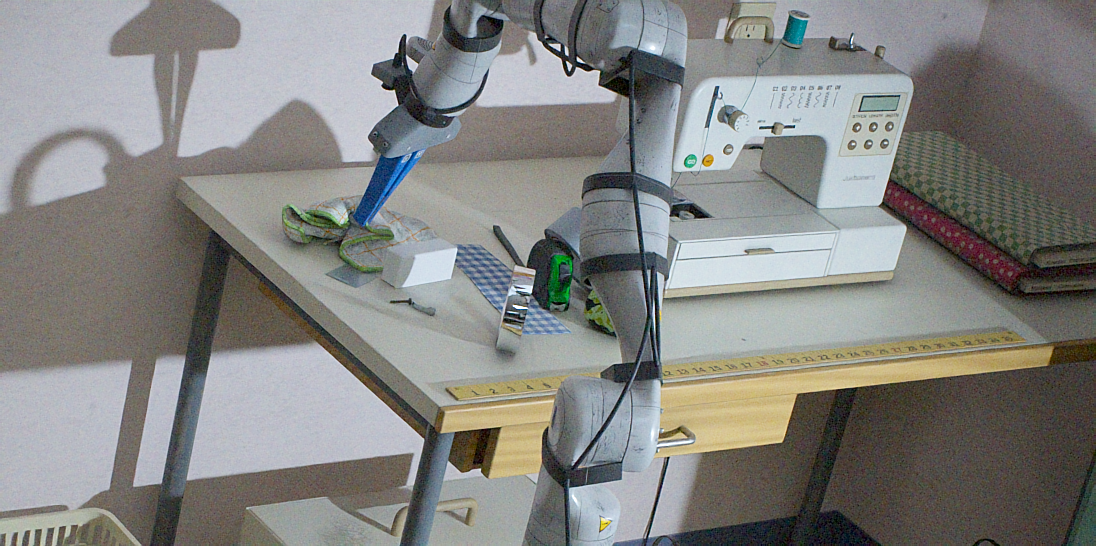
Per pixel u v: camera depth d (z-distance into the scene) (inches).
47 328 147.23
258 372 156.06
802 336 143.17
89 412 151.43
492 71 153.81
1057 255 153.37
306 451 160.78
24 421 149.49
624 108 144.79
